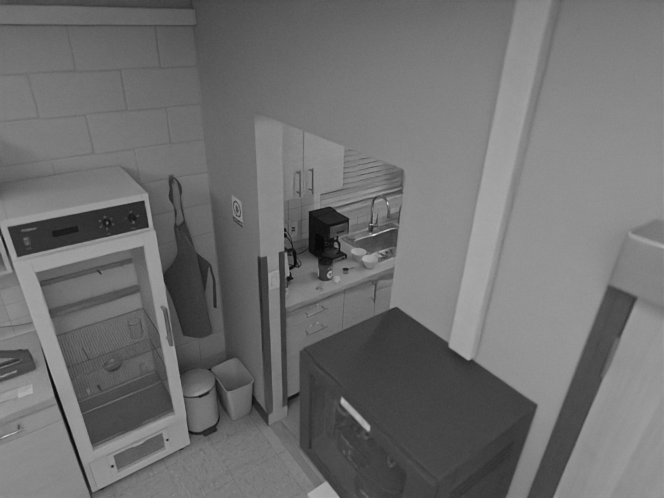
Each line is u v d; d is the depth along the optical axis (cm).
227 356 348.3
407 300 157.7
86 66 220.2
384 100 141.6
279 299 270.2
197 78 253.5
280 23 176.3
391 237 385.7
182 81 249.4
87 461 245.9
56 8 200.6
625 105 88.8
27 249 189.2
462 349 136.7
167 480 273.6
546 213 107.9
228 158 249.9
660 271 79.1
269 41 185.9
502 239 118.5
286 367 298.3
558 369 116.3
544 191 106.9
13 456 215.9
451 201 130.4
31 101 212.8
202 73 248.5
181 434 283.1
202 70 247.4
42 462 226.4
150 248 218.5
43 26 204.4
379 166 368.6
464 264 132.6
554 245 108.4
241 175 241.9
